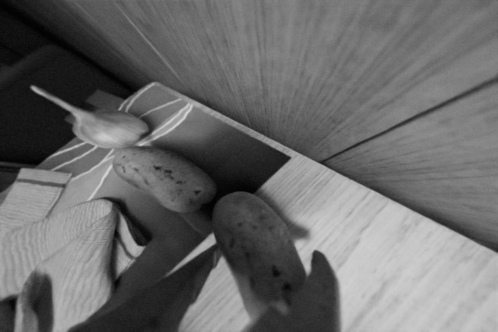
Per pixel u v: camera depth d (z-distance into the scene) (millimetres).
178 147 136
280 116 127
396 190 131
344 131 95
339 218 97
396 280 83
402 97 56
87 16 172
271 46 68
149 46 149
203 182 87
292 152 118
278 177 113
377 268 86
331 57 57
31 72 546
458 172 74
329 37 51
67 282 87
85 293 89
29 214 131
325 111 88
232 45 82
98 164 144
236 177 118
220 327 88
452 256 82
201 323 90
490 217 92
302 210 103
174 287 53
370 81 57
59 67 577
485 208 87
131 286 103
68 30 322
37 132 668
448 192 93
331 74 64
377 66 51
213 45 91
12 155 666
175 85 233
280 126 146
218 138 133
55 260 97
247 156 122
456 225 127
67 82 619
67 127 731
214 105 211
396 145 81
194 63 127
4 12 488
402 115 63
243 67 94
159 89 167
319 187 106
